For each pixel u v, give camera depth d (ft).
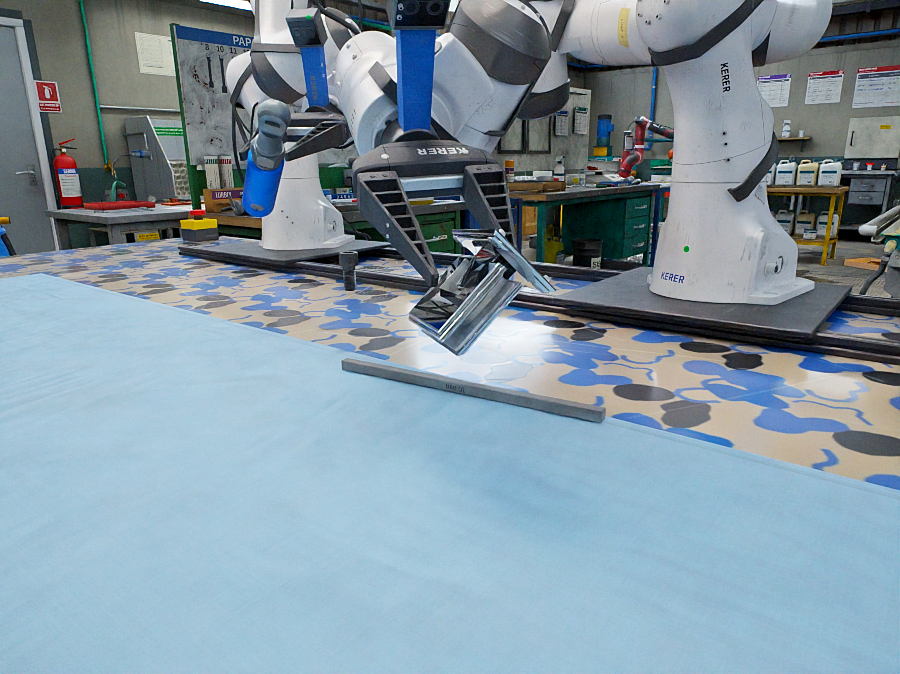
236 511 1.194
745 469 1.326
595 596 0.948
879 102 25.630
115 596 0.963
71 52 15.020
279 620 0.908
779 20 2.267
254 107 3.984
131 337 2.413
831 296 2.556
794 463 1.355
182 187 16.977
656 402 1.704
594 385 1.838
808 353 2.107
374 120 1.749
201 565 1.035
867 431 1.506
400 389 1.821
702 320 2.244
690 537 1.092
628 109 32.305
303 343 2.299
